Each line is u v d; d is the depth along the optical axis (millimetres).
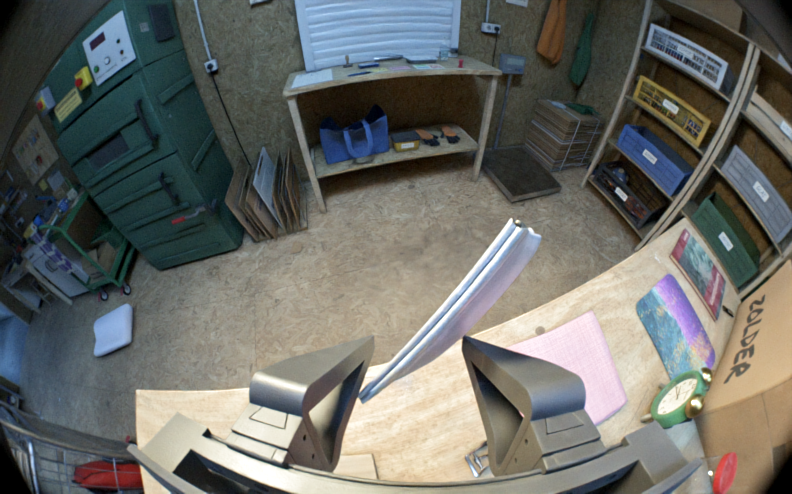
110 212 890
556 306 352
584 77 1771
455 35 1313
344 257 1494
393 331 1199
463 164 2086
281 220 1469
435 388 289
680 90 880
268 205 1438
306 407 60
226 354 1079
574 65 1656
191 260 1424
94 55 344
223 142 1483
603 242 1505
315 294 1335
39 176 623
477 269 82
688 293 321
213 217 1253
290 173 1469
